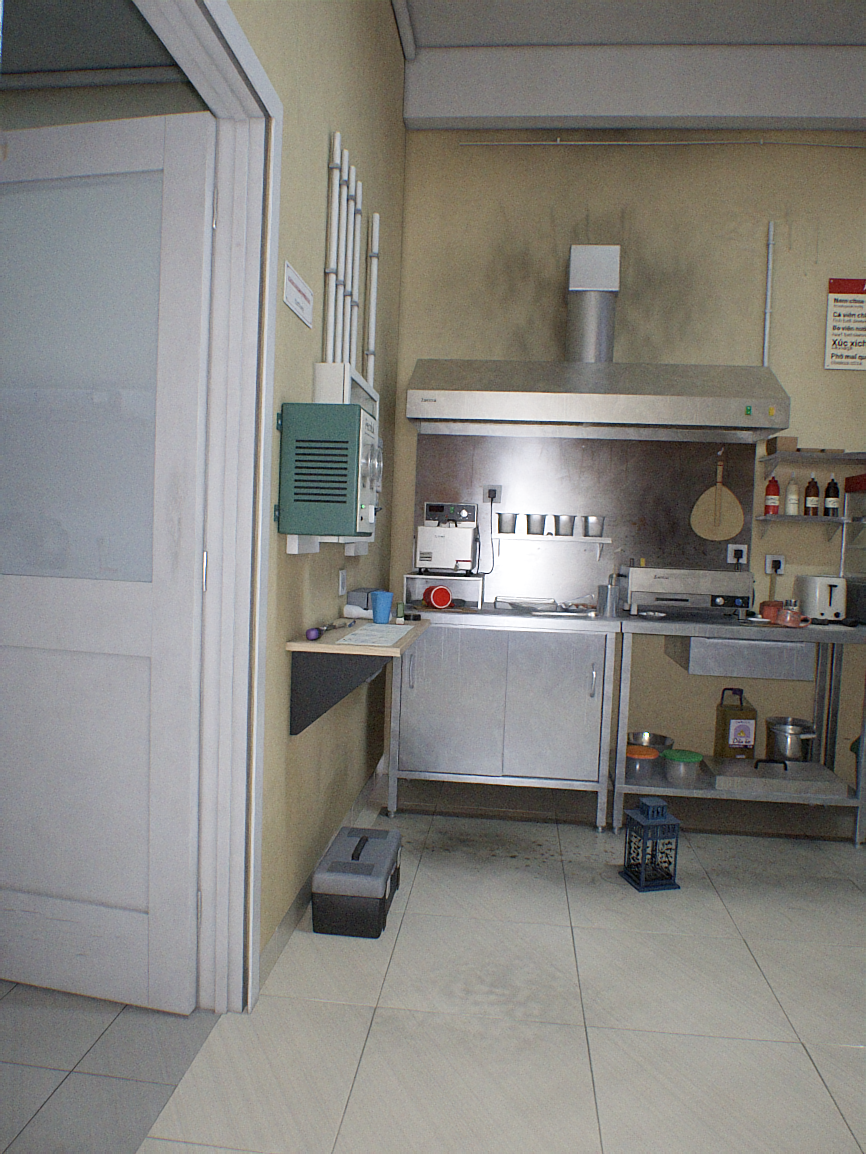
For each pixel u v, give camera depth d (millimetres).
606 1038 1850
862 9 3120
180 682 1822
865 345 3525
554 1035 1857
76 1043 1747
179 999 1864
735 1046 1830
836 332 3535
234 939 1886
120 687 1871
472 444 3729
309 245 2146
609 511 3682
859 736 3336
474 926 2379
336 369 2248
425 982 2065
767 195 3541
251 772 1892
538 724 3211
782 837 3191
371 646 2078
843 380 3550
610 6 3203
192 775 1836
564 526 3540
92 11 3335
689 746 3705
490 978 2096
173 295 1781
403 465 3773
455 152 3672
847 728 3628
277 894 2114
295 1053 1755
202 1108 1568
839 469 3572
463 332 3712
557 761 3211
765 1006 1998
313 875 2291
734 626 3057
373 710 3514
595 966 2173
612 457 3667
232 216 1796
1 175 1859
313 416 1954
